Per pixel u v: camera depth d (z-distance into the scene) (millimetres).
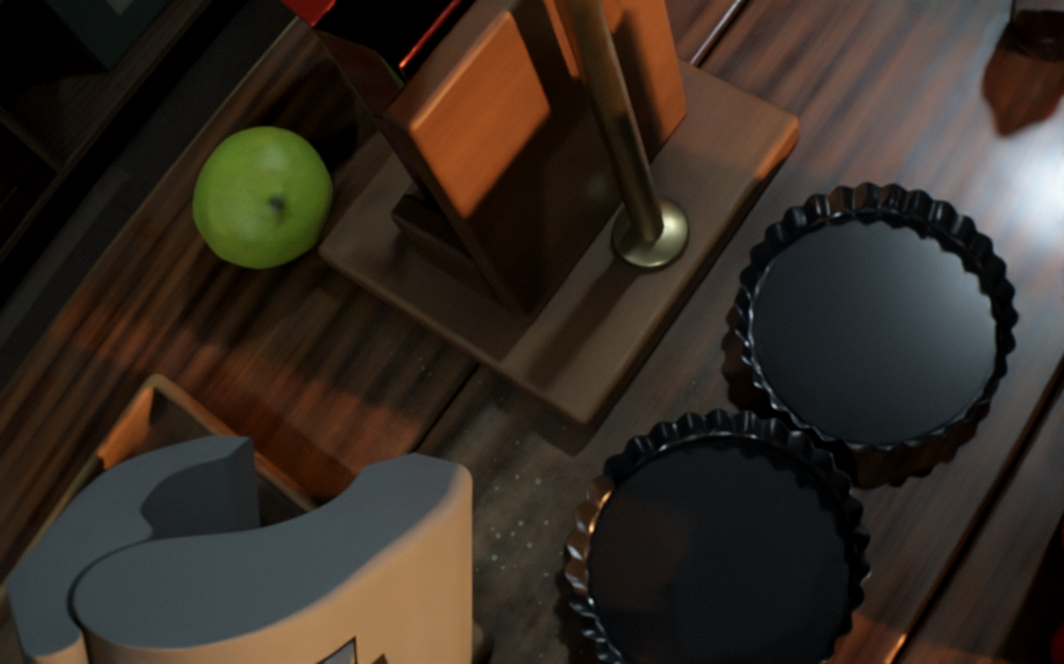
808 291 470
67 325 560
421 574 230
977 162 475
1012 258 454
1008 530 413
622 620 436
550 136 406
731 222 477
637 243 470
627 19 408
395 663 225
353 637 215
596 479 445
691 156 489
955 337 447
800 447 441
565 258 469
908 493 429
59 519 222
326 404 505
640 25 418
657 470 456
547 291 471
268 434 507
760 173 479
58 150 1725
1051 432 423
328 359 514
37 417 543
